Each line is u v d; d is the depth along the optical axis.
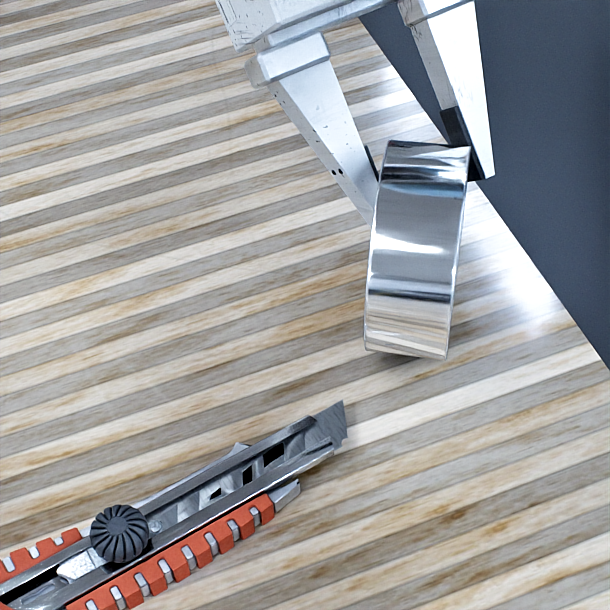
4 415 0.456
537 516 0.418
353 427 0.446
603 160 0.539
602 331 0.475
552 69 0.583
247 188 0.533
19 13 0.628
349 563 0.409
